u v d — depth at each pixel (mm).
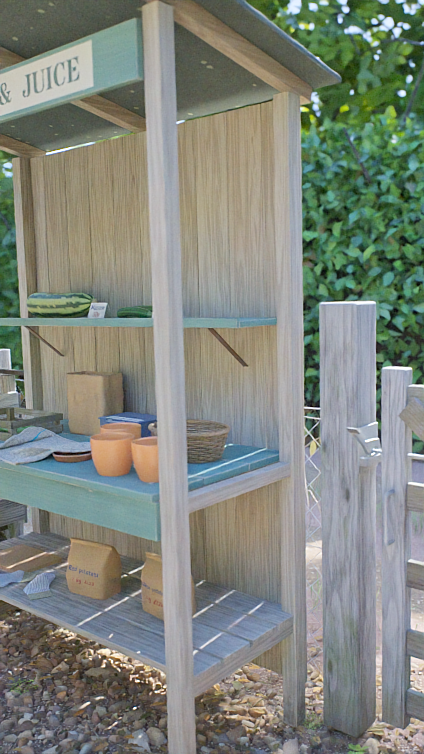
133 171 2466
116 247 2559
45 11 1799
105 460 1898
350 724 2136
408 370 1948
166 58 1621
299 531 2141
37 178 2810
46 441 2390
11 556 2667
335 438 2069
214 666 1875
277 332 2084
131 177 2475
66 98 1789
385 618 2048
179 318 1698
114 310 2600
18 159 2794
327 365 2062
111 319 2270
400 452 1965
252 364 2218
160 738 2169
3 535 3105
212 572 2417
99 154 2567
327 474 2099
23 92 1896
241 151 2163
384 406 1982
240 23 1768
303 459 2140
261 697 2400
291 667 2176
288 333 2059
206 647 1964
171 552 1742
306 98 2059
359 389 2024
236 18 1747
